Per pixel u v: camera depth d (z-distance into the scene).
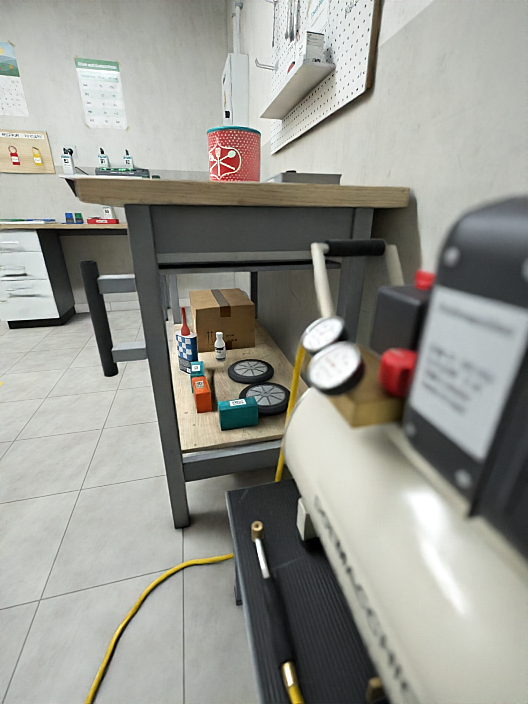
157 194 0.527
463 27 0.502
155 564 0.809
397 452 0.300
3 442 1.238
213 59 2.422
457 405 0.185
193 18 2.303
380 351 0.359
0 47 2.122
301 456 0.404
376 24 0.700
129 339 2.272
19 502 0.981
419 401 0.217
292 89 0.996
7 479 1.065
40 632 0.676
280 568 0.488
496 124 0.464
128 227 0.577
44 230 2.340
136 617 0.702
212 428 0.940
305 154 1.156
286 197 0.579
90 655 0.641
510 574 0.197
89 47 2.228
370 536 0.271
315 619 0.427
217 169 0.910
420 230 0.631
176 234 0.611
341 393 0.270
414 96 0.615
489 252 0.158
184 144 2.588
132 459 1.156
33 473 1.091
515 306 0.148
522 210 0.150
